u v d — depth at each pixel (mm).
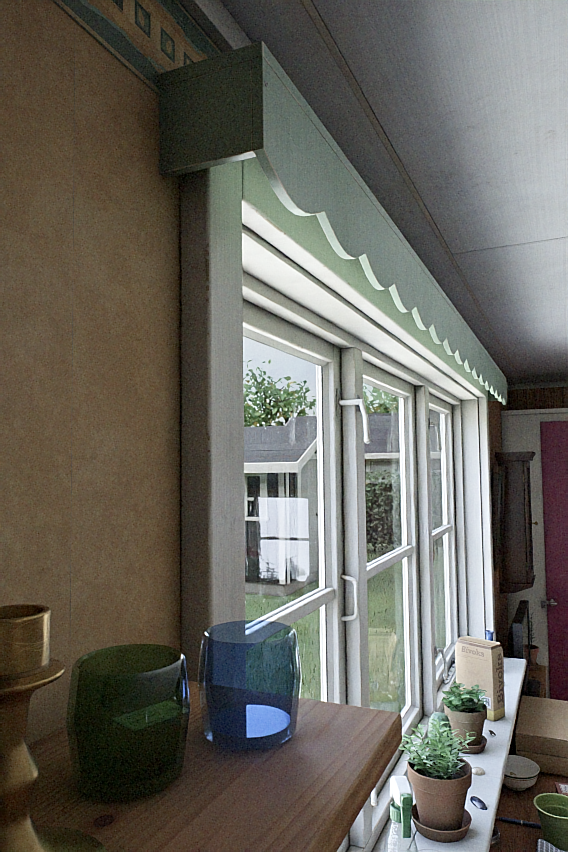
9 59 390
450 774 1311
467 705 1612
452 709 1626
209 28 607
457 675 1893
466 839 1242
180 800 316
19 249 392
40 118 412
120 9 492
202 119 516
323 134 619
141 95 514
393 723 407
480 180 1015
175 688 476
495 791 1423
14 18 395
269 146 501
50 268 415
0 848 239
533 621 3036
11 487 379
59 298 421
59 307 421
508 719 1822
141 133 512
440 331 1176
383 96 780
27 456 392
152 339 515
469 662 1862
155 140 530
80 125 446
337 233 648
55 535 411
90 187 454
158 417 519
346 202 679
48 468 407
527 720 2091
